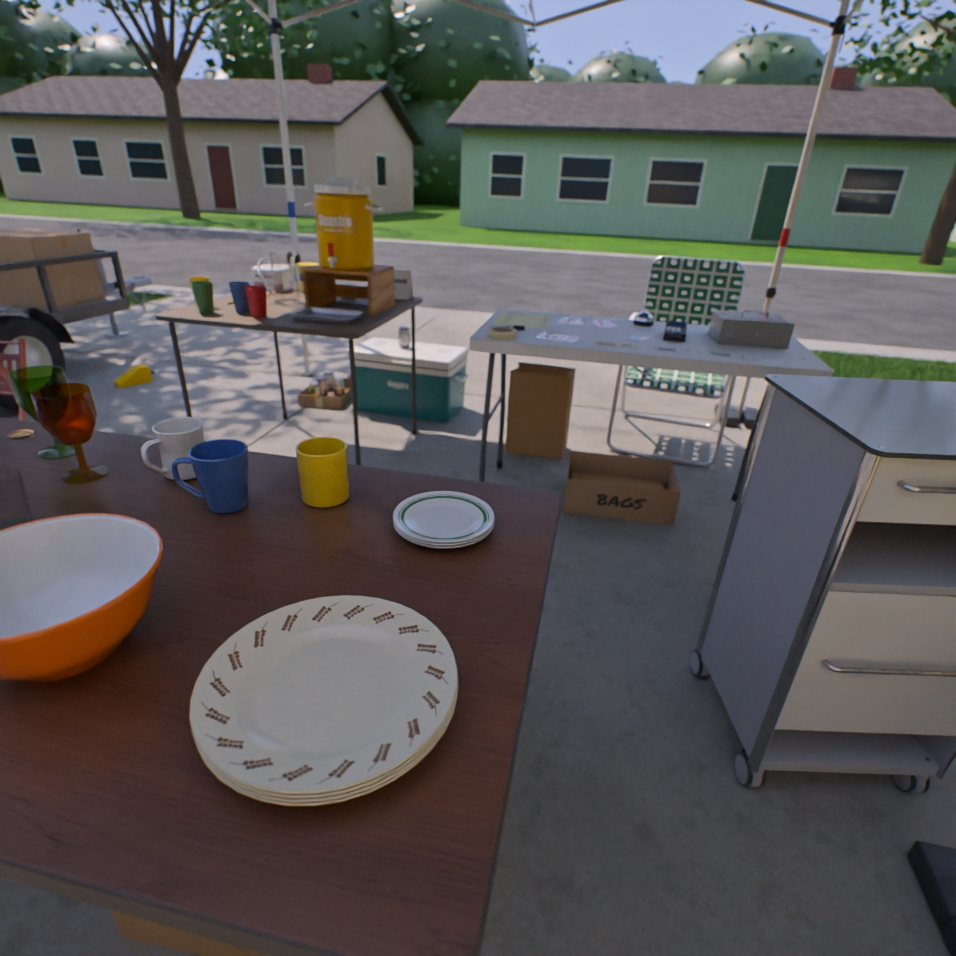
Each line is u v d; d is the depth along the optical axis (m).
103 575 0.718
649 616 1.909
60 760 0.538
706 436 3.358
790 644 1.183
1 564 0.669
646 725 1.518
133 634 0.688
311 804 0.486
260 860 0.467
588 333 2.234
